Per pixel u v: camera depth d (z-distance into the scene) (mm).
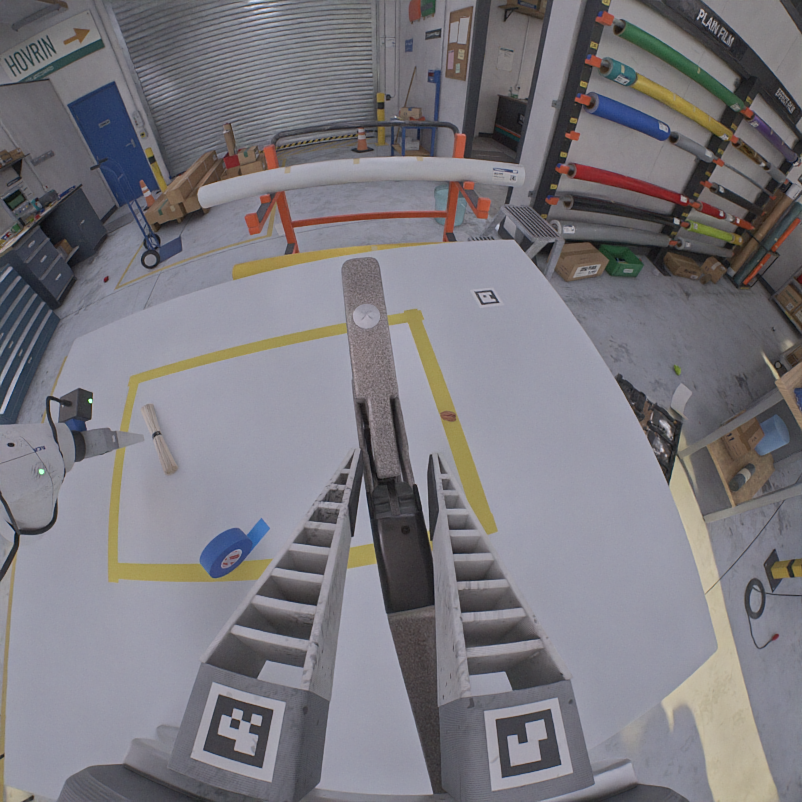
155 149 2974
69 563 344
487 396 577
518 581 405
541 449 522
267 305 701
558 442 528
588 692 291
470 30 1408
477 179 1019
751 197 1687
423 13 1797
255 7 1760
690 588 358
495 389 586
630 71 798
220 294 730
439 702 52
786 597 752
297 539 74
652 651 309
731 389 1580
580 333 674
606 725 250
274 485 480
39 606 276
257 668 55
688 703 614
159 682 271
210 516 443
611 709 265
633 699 267
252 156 2564
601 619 358
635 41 659
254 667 53
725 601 851
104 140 2389
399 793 213
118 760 167
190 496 458
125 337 659
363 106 3560
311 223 1269
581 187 1709
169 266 2158
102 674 247
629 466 500
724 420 1438
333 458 509
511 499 476
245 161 2588
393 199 2631
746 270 2239
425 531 101
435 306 700
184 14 1502
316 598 67
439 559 80
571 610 373
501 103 3684
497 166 978
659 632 326
